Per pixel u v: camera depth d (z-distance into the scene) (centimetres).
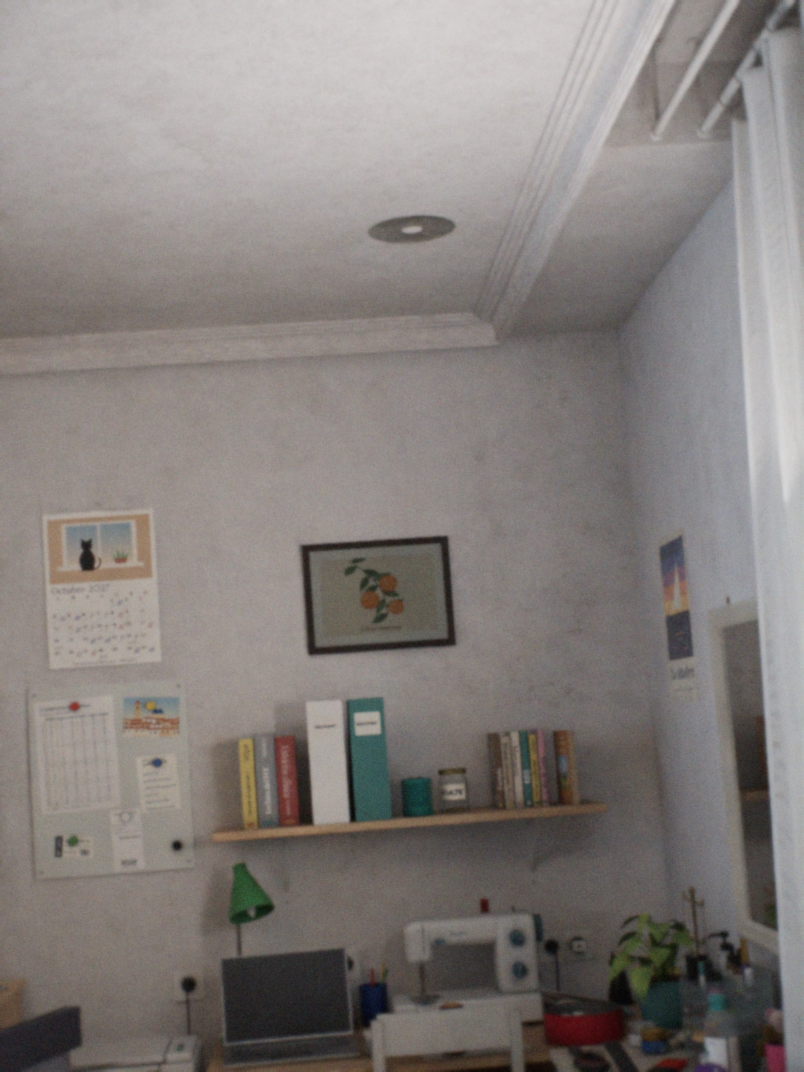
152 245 358.5
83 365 437.7
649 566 430.3
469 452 446.4
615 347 452.4
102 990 423.5
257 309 418.9
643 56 254.9
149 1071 382.8
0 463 438.9
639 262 386.1
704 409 362.5
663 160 315.0
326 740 409.4
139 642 434.5
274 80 272.8
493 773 424.5
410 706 437.0
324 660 437.2
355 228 356.9
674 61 307.5
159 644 434.7
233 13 246.4
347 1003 403.1
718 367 348.4
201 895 427.9
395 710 436.6
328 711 410.3
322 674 436.7
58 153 299.0
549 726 438.4
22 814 427.9
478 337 444.0
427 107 289.7
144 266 373.8
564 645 441.3
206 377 444.9
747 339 277.6
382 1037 362.5
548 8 252.6
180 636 435.9
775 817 269.6
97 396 442.6
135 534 438.0
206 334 435.0
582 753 438.0
